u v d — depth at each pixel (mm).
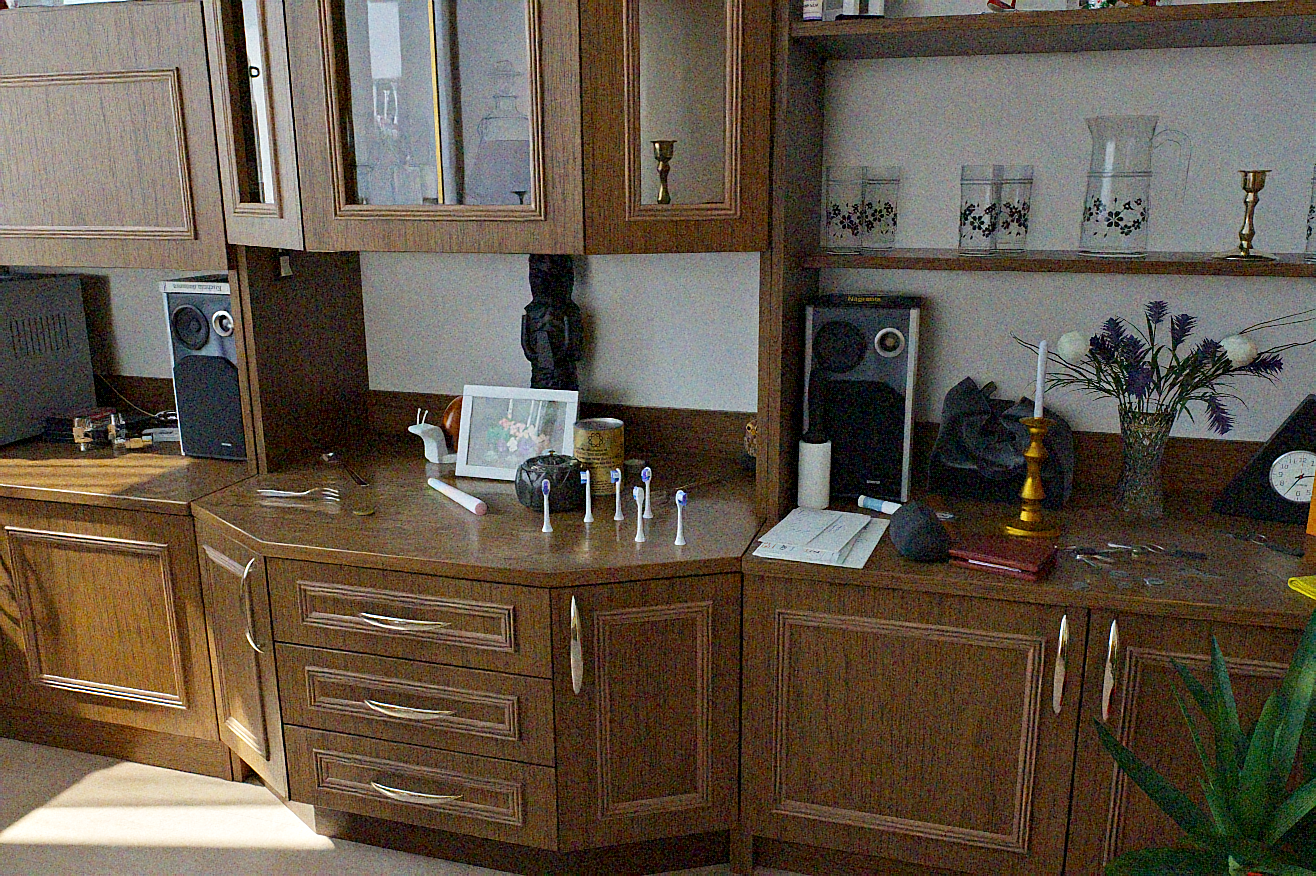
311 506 1651
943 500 1660
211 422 1894
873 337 1597
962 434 1644
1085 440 1734
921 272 1758
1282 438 1522
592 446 1676
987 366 1763
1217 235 1619
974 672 1373
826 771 1468
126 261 1786
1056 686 1317
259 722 1622
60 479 1808
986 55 1653
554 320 1855
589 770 1456
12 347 2016
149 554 1732
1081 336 1524
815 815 1487
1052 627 1330
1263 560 1396
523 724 1445
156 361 2255
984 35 1418
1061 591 1304
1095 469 1740
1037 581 1323
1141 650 1299
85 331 2178
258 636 1572
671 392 1935
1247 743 1116
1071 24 1320
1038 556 1353
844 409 1623
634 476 1803
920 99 1696
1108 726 1339
